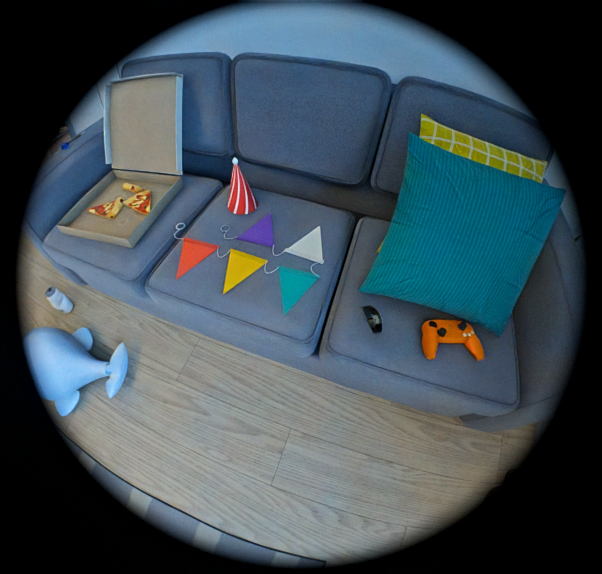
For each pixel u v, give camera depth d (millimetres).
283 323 600
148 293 666
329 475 771
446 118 611
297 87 680
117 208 785
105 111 765
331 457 803
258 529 671
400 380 553
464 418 761
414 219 521
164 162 840
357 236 798
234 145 906
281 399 906
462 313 567
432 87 595
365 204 1016
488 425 671
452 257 499
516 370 560
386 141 736
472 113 588
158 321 1059
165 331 1035
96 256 694
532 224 440
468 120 600
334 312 638
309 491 742
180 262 682
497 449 804
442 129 583
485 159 547
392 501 725
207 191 898
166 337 1020
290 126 763
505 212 446
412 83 605
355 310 621
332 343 587
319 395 919
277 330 601
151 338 1014
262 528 673
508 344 586
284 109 732
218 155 950
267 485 748
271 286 650
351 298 646
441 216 488
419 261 531
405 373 554
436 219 494
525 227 442
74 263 712
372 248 744
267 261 693
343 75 635
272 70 668
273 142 816
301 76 661
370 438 839
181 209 820
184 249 709
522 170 537
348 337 584
